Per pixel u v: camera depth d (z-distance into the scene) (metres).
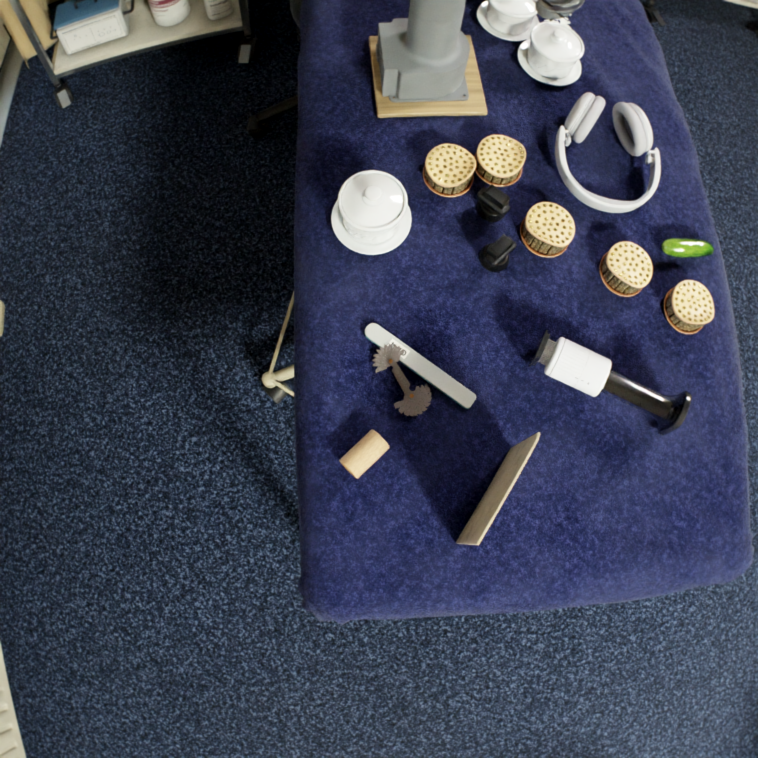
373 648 1.475
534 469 0.930
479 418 0.943
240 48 1.753
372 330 0.956
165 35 1.657
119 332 1.622
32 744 1.366
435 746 1.422
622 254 0.968
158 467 1.552
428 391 0.944
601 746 1.422
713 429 0.947
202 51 1.822
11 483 1.527
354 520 0.907
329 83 1.060
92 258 1.664
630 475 0.928
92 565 1.493
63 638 1.446
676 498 0.923
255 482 1.553
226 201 1.707
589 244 1.008
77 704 1.407
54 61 1.663
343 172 1.021
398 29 0.992
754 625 1.493
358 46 1.081
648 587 0.905
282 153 1.743
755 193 1.779
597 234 1.013
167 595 1.486
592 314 0.983
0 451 1.544
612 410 0.951
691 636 1.489
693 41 1.916
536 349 0.935
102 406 1.580
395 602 0.888
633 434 0.943
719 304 0.996
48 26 1.597
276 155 1.741
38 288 1.643
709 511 0.921
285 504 1.544
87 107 1.773
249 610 1.486
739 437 0.947
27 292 1.640
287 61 1.816
